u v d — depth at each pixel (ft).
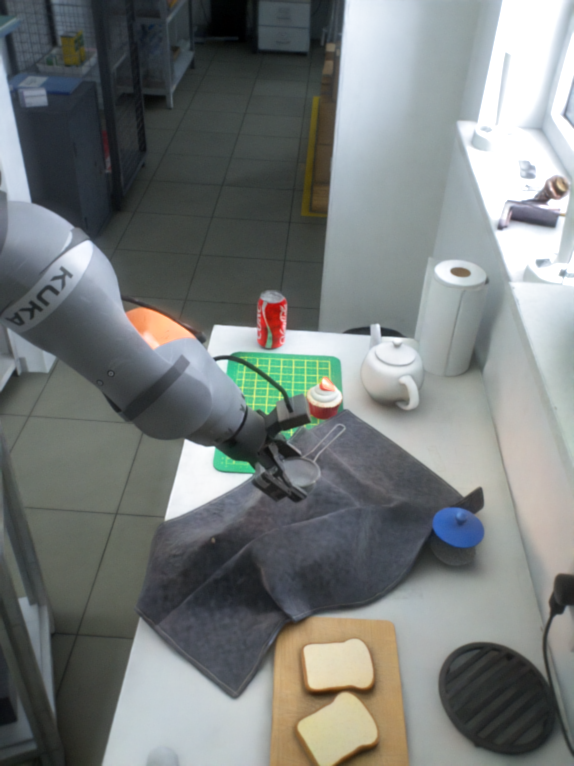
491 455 4.409
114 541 6.847
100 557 6.699
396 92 6.531
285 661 3.242
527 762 3.002
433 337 4.866
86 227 10.800
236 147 14.755
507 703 3.138
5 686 4.865
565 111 5.547
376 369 4.557
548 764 3.001
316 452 4.258
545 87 5.624
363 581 3.567
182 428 2.908
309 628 3.375
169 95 16.177
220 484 4.131
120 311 2.689
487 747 2.992
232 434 3.204
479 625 3.487
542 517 3.654
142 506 7.196
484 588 3.653
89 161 10.796
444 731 3.084
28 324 2.605
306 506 3.792
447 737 3.065
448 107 6.585
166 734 3.027
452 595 3.612
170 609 3.460
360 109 6.641
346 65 6.417
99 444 7.859
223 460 4.267
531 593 3.642
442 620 3.499
